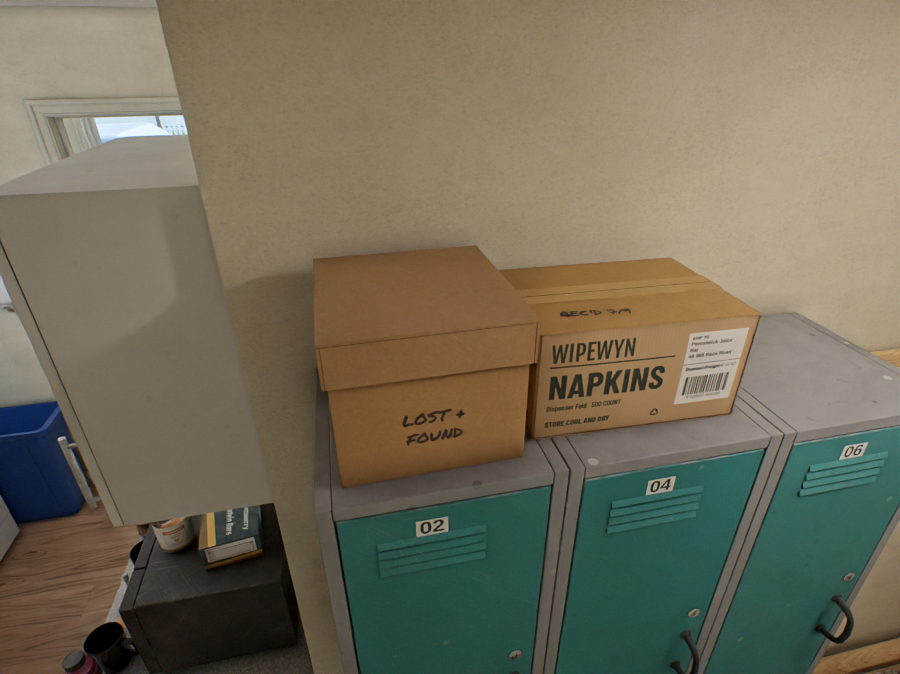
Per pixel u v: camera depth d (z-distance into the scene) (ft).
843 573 3.028
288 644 4.464
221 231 2.434
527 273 2.601
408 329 1.801
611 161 2.692
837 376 2.725
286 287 2.627
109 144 3.589
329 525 1.978
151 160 3.032
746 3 2.471
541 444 2.263
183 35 2.060
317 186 2.434
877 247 3.356
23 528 9.459
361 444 1.962
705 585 2.761
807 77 2.711
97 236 2.449
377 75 2.274
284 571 4.276
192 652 4.249
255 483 3.314
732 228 3.046
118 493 3.128
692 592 2.765
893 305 3.634
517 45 2.340
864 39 2.683
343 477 2.015
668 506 2.377
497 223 2.714
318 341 1.729
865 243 3.318
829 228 3.200
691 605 2.824
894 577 5.556
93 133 14.938
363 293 2.074
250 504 3.383
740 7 2.474
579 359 2.127
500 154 2.550
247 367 2.785
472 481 2.069
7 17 6.896
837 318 3.575
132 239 2.488
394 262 2.381
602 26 2.380
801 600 3.069
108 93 7.517
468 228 2.692
